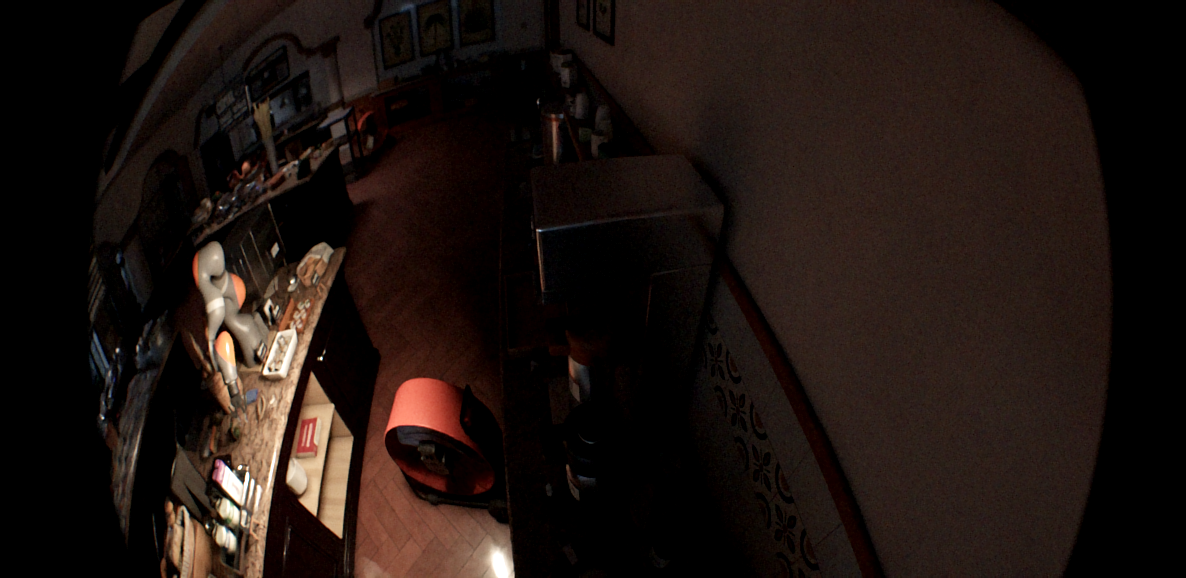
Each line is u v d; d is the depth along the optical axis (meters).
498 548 1.752
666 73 1.067
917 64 0.248
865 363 0.442
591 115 1.862
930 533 0.266
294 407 1.294
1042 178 0.087
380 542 1.644
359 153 5.920
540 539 0.995
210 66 2.691
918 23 0.221
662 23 1.015
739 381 0.852
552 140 2.140
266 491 0.879
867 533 0.407
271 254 1.592
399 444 1.725
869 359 0.432
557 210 0.748
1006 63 0.099
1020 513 0.101
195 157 3.946
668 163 0.916
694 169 0.901
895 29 0.265
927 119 0.260
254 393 1.164
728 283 0.849
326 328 1.789
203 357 0.902
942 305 0.282
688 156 1.019
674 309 0.939
